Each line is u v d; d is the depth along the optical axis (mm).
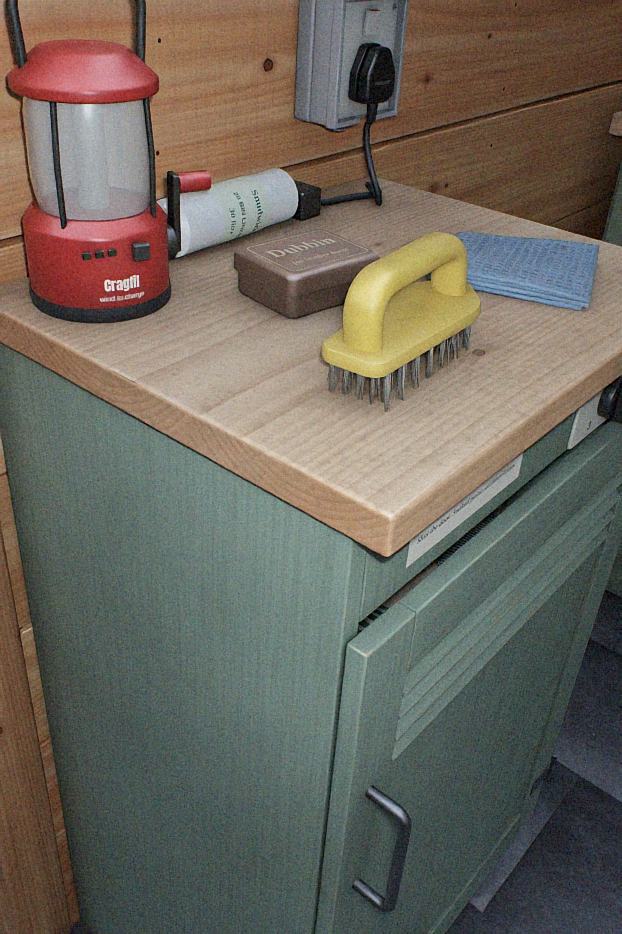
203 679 685
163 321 648
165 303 671
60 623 823
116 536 685
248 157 852
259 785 694
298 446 517
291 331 646
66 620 811
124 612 728
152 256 637
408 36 968
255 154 858
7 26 618
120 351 604
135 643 737
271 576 571
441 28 1008
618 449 808
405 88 1001
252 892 782
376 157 1008
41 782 984
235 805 735
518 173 1290
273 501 538
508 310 702
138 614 713
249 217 779
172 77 745
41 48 569
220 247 782
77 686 856
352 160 976
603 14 1300
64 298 631
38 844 1027
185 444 561
